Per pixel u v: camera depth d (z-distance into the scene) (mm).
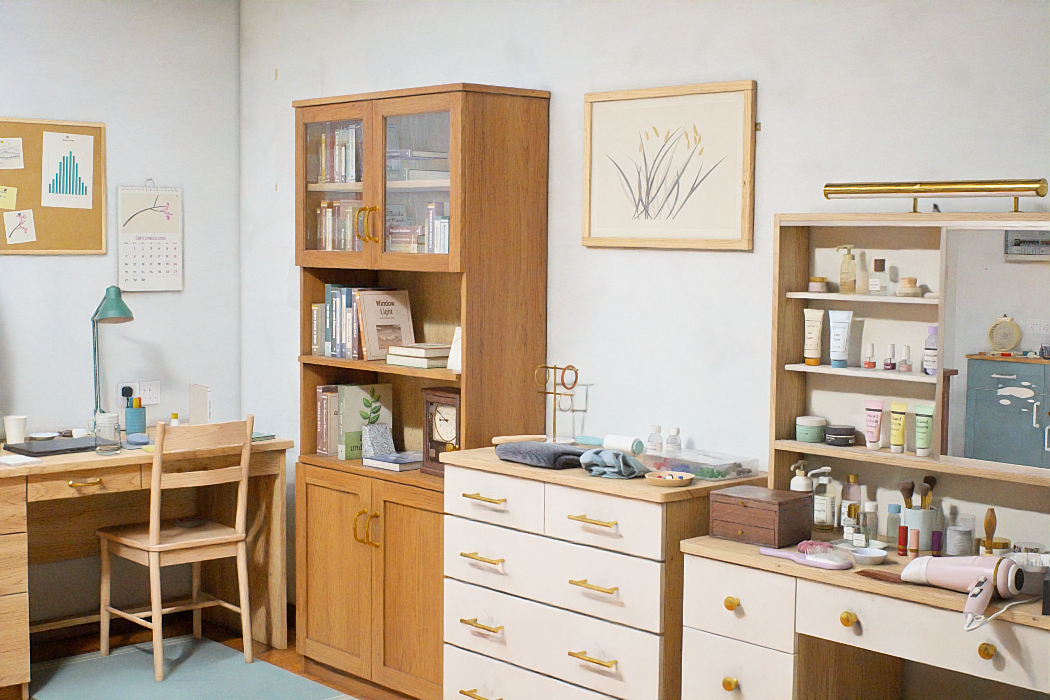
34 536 5225
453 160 4268
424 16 4878
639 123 4179
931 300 3403
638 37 4182
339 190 4859
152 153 5494
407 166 4953
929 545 3454
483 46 4669
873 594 3155
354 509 4716
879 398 3627
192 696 4719
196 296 5656
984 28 3390
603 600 3745
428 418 4562
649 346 4205
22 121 5141
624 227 4240
